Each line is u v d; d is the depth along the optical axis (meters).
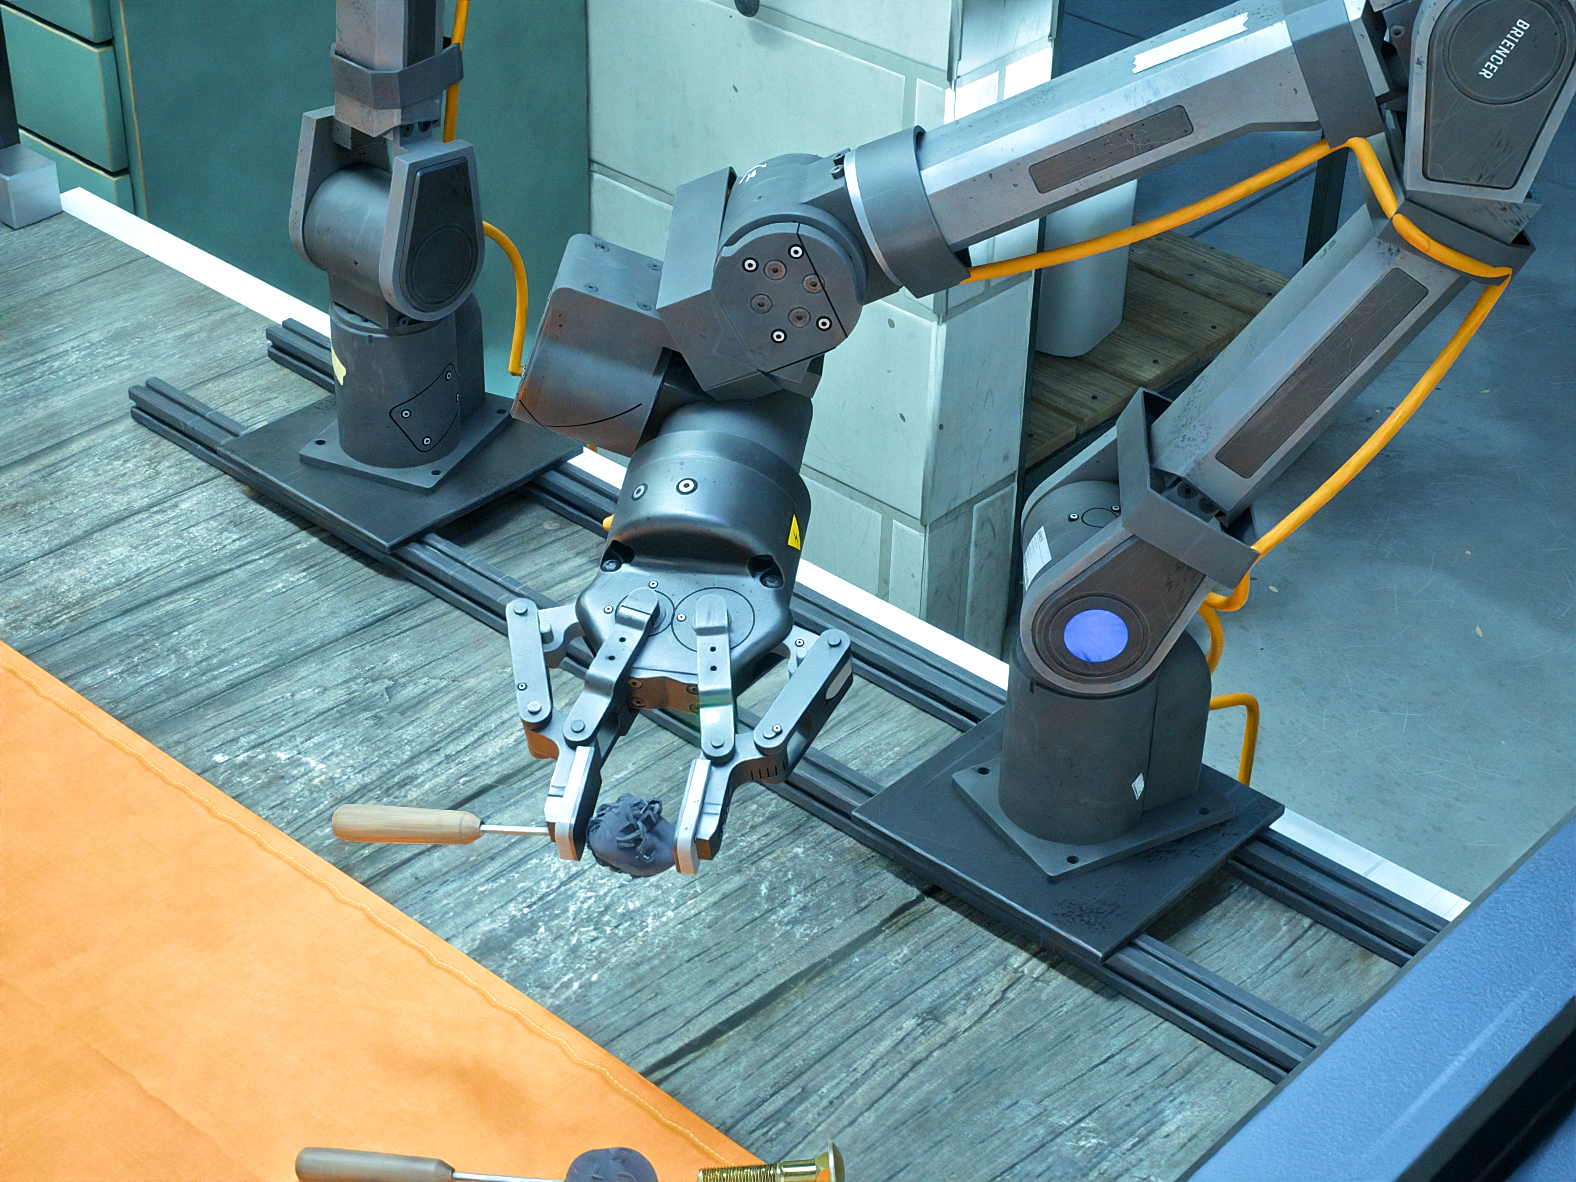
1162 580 1.069
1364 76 0.964
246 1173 1.031
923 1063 1.092
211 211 2.296
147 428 1.489
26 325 1.582
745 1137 1.055
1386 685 2.731
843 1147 1.052
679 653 1.003
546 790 1.233
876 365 2.484
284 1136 1.048
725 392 1.051
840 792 1.204
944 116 2.297
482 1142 1.048
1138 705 1.128
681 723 1.264
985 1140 1.058
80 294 1.616
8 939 1.138
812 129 2.417
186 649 1.316
